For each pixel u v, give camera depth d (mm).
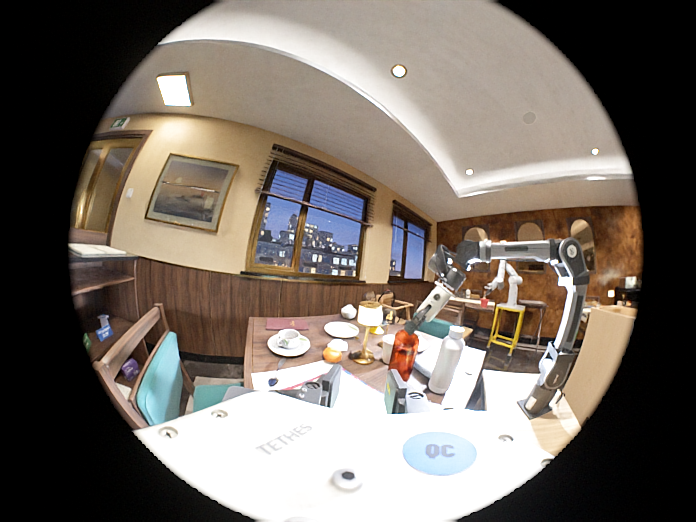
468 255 305
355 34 277
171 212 566
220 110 605
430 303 337
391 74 604
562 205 812
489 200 1717
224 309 854
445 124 975
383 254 1988
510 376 199
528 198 1210
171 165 487
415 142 1135
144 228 385
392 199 2150
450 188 1766
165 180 477
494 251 258
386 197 2064
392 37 275
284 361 369
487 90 421
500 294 1818
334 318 884
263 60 316
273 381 268
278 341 421
